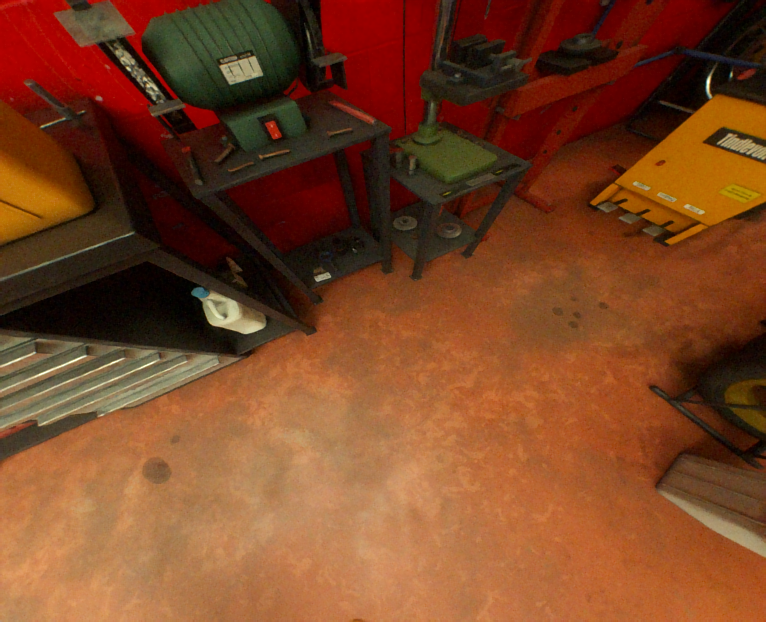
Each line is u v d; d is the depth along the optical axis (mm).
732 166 876
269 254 713
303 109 585
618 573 692
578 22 887
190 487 875
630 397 895
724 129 838
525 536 744
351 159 980
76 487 905
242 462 899
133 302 663
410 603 698
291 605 715
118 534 828
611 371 942
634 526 734
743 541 617
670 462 798
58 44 463
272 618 706
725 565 682
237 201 922
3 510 889
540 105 775
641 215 1248
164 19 349
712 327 988
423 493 813
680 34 1172
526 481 805
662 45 1185
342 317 1147
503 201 851
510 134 1274
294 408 973
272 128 489
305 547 773
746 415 752
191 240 986
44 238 317
